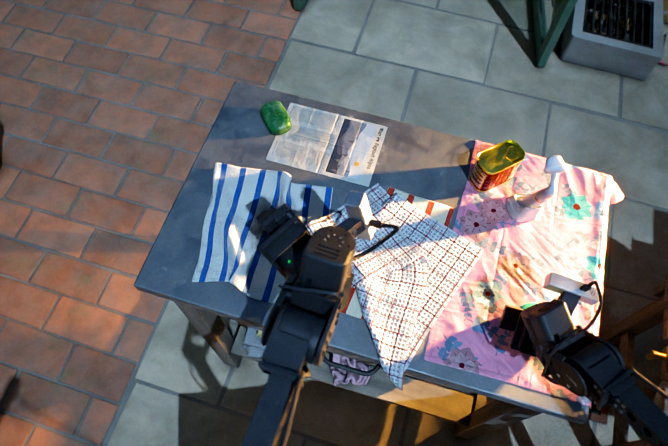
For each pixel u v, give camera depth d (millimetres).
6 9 2519
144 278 1061
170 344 1826
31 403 1729
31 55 2395
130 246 1983
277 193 1148
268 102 1224
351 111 1253
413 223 1116
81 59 2383
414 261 1067
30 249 1971
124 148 2175
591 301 900
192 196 1145
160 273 1066
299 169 1180
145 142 2189
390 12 2546
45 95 2289
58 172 2118
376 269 1052
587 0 2408
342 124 1235
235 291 1053
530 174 1185
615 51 2299
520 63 2421
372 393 1573
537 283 1072
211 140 1209
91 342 1822
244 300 1045
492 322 1034
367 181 1169
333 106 1258
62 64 2369
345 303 731
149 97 2293
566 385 804
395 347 1005
